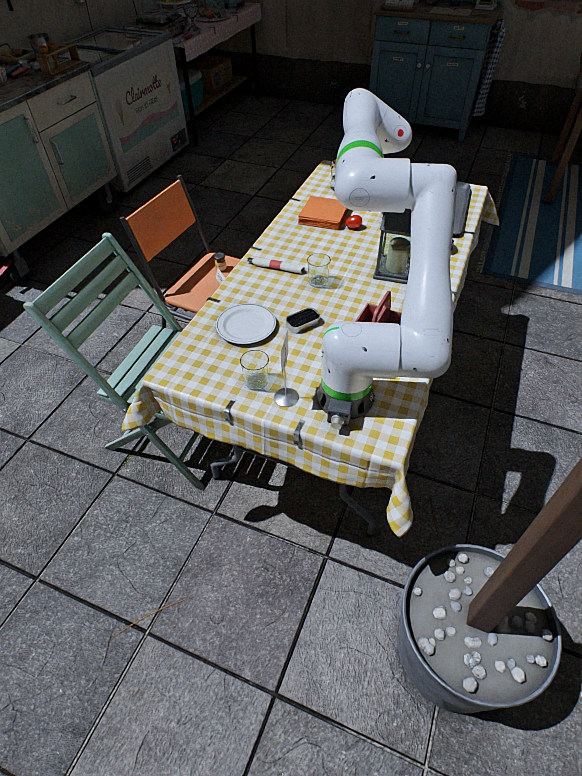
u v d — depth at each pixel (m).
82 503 1.978
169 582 1.764
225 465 2.086
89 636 1.650
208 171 3.896
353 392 1.239
